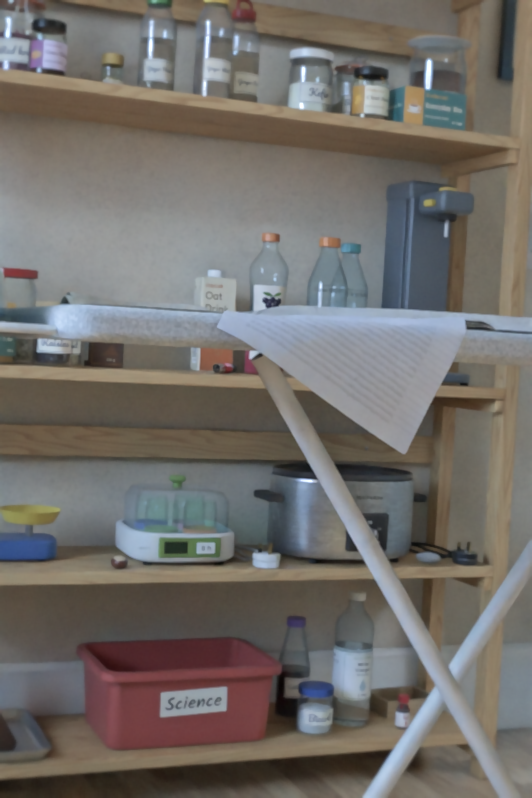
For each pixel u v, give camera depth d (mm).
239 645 2575
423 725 1395
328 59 2460
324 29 2613
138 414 2554
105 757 2255
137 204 2527
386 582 1299
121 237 2519
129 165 2516
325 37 2615
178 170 2555
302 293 2673
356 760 2625
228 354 2494
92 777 2435
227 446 2587
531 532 2925
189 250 2573
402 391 1117
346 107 2513
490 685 2541
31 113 2394
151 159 2532
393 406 1113
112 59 2390
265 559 2343
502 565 2535
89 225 2493
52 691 2498
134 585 2572
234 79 2433
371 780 2507
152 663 2524
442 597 2765
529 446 2909
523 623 2932
